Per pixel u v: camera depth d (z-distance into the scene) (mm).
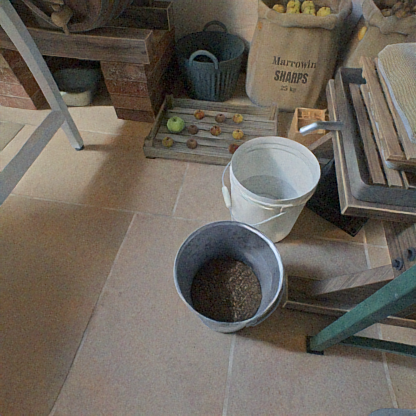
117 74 1236
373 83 674
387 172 607
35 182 1183
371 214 592
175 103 1467
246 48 1592
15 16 884
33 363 784
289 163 985
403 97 572
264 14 1177
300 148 914
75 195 1143
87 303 885
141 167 1242
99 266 960
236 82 1516
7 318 855
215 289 837
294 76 1304
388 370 783
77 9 1031
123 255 986
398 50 651
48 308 874
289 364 789
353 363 790
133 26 1388
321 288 803
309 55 1233
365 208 580
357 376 771
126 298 896
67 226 1055
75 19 1060
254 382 762
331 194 1151
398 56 640
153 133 1304
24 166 964
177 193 1156
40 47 1201
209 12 1473
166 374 771
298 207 843
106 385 754
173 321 855
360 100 767
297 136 1228
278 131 1398
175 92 1594
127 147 1318
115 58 1186
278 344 820
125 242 1017
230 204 906
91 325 846
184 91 1607
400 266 620
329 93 843
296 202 797
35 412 724
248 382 762
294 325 852
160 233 1040
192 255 793
